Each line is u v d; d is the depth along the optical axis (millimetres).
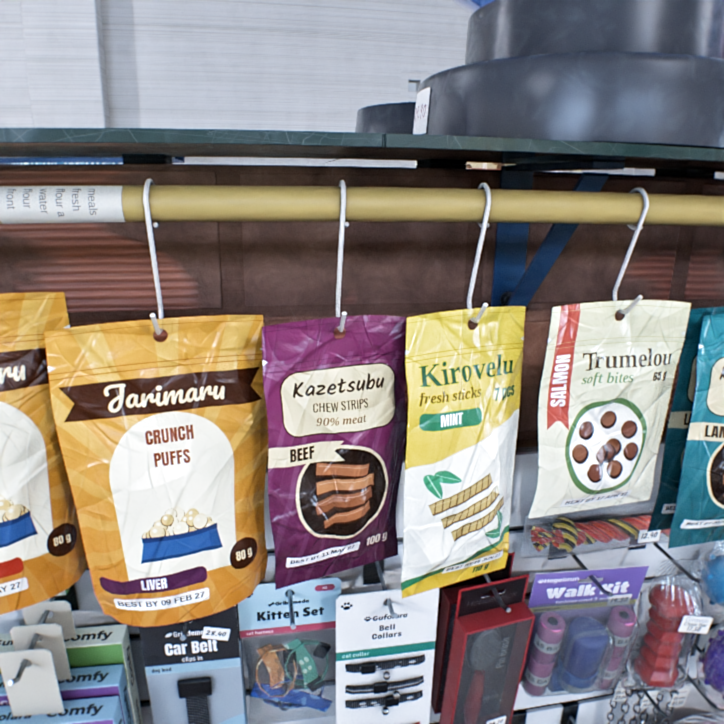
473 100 427
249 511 453
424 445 441
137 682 669
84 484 404
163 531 419
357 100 2791
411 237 612
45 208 352
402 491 653
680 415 503
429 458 443
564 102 388
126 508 408
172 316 595
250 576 465
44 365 408
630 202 417
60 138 317
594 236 646
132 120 2648
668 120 378
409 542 471
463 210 398
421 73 2807
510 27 439
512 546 703
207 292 592
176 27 2565
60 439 394
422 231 613
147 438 408
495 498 473
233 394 425
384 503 467
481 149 359
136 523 413
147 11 2526
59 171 536
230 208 371
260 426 445
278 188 378
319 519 440
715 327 465
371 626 603
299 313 617
